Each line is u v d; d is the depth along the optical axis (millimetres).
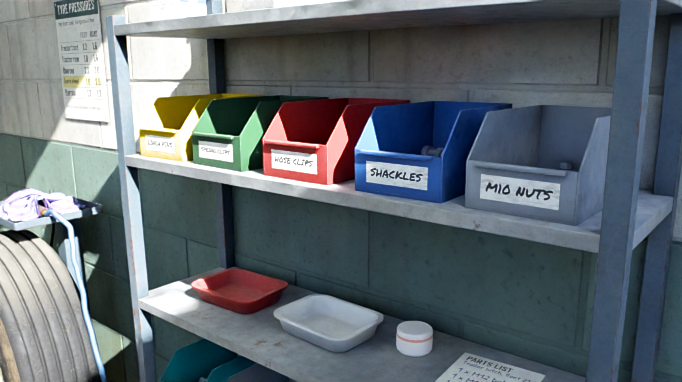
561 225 688
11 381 1572
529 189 714
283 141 972
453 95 1064
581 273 971
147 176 1780
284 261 1442
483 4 687
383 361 1054
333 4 830
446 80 1068
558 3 663
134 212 1309
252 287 1392
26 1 2109
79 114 1978
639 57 588
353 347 1104
